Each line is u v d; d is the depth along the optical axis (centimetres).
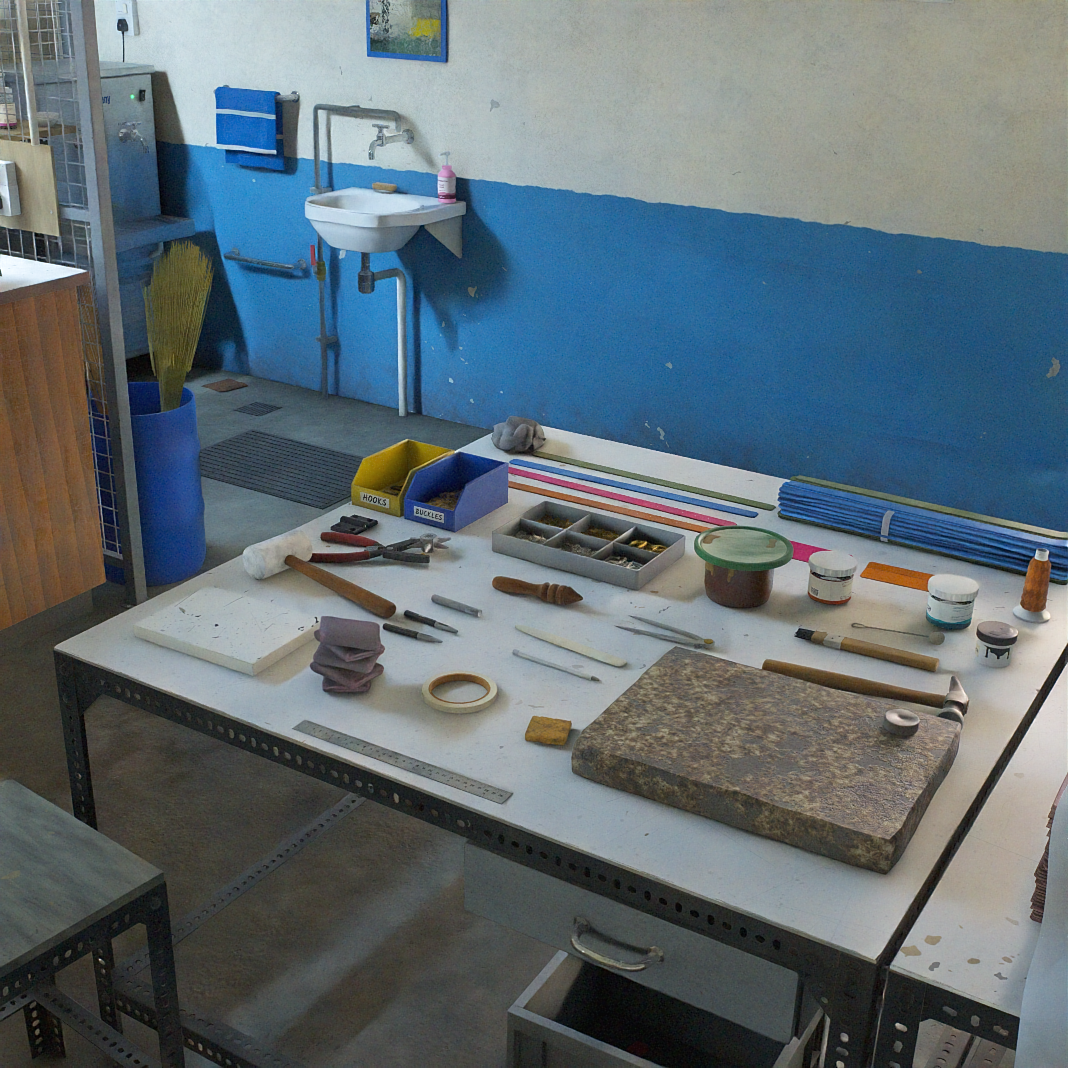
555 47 457.5
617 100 452.0
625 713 176.3
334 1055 231.3
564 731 178.7
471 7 469.0
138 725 325.4
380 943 257.4
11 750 314.3
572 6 449.7
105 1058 229.3
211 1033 211.7
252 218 549.7
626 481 263.0
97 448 378.5
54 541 356.1
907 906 149.2
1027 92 386.1
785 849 158.2
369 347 539.4
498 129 478.7
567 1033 206.4
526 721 182.8
